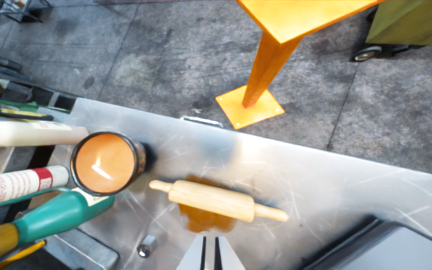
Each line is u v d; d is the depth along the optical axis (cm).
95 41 162.8
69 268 22.8
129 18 154.1
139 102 134.5
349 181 15.5
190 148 20.8
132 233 21.2
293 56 104.7
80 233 22.8
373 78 90.3
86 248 20.5
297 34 19.9
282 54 38.9
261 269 16.4
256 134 103.5
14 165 27.7
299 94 100.0
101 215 23.0
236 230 17.7
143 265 20.0
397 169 14.7
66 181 25.5
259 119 103.3
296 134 96.8
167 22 139.8
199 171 19.9
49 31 189.1
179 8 138.5
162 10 143.7
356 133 88.4
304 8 20.2
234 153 19.1
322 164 16.4
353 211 15.1
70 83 163.4
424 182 14.0
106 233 22.3
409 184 14.3
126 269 20.6
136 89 137.6
